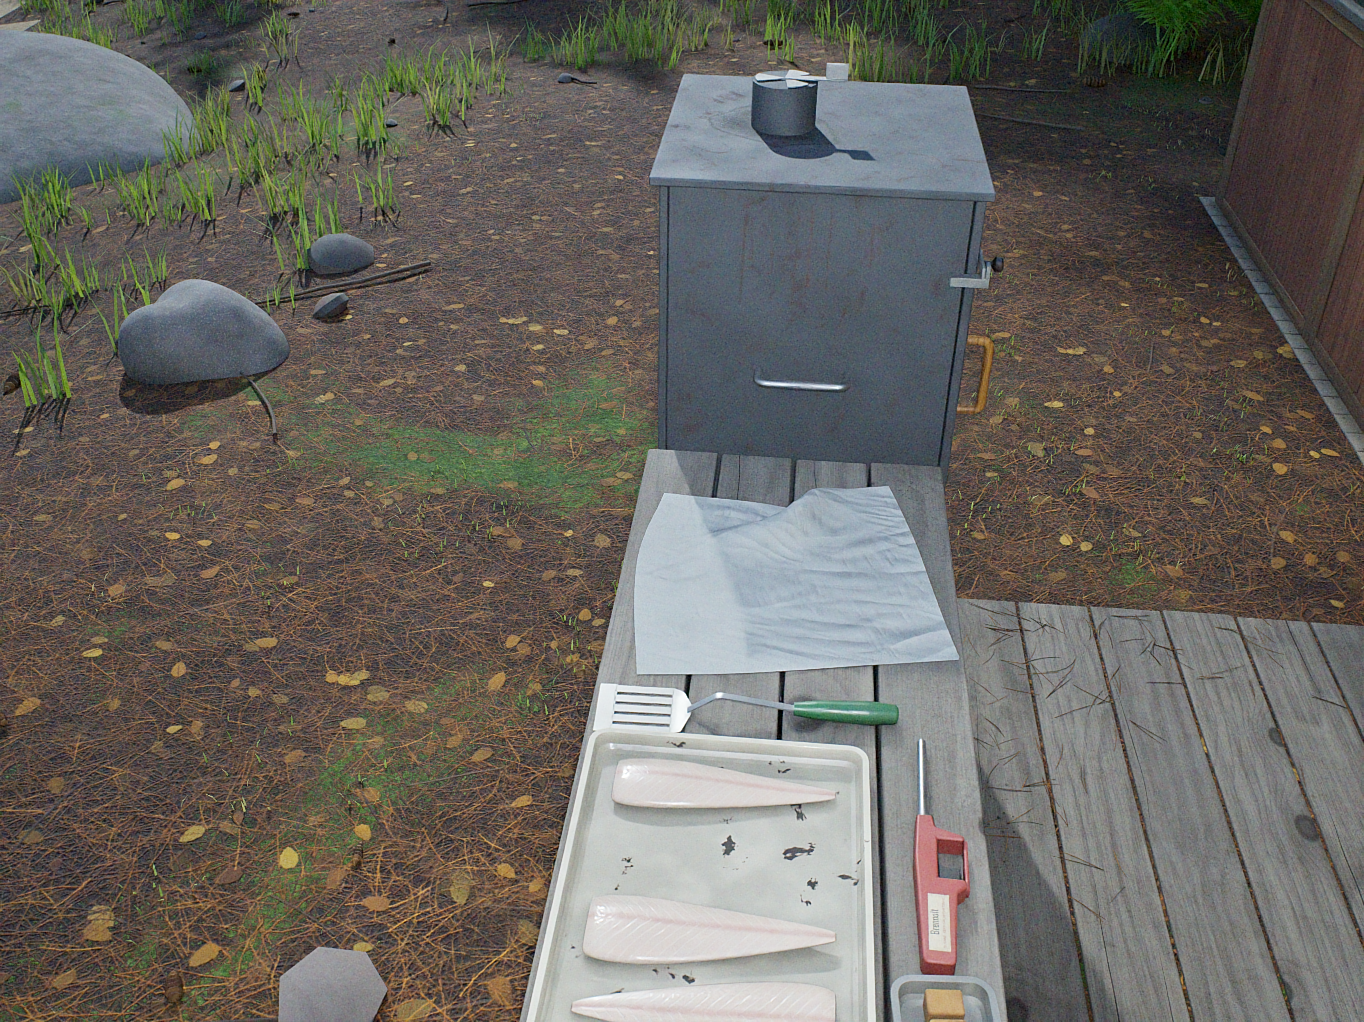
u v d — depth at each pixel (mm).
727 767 1333
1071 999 1895
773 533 1633
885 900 1213
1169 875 2086
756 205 1731
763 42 6187
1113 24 5747
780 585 1583
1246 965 1949
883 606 1553
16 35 6084
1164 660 2516
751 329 1828
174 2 8161
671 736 1342
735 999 1094
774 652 1481
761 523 1641
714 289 1801
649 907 1171
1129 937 1986
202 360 3381
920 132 1877
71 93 5630
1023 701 2413
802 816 1281
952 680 1450
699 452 1833
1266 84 4081
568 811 1283
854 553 1640
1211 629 2596
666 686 1434
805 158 1779
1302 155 3749
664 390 1892
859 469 1804
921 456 1913
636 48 6110
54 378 3331
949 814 1288
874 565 1620
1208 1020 1871
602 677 1444
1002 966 1939
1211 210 4440
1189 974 1934
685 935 1146
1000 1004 1113
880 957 1150
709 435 1925
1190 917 2019
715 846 1248
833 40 6184
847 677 1451
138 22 8049
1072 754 2304
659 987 1119
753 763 1338
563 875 1192
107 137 5420
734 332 1833
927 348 1820
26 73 5729
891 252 1750
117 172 5348
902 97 2011
